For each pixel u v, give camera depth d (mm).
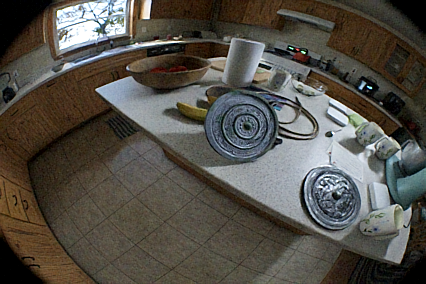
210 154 323
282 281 616
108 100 415
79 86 994
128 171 1146
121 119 1551
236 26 1892
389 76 935
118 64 1184
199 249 808
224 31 2090
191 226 930
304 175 317
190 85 531
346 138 458
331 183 306
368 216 212
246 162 322
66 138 1226
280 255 807
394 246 144
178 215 974
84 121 1394
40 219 455
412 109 1033
